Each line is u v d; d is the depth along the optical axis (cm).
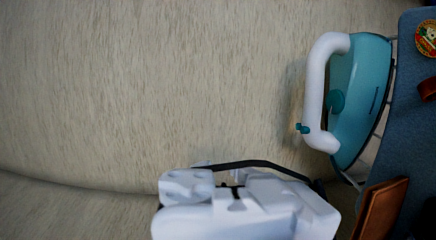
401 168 16.0
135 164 36.1
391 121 18.2
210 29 29.3
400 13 30.9
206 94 33.3
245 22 29.6
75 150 32.9
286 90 35.0
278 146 39.2
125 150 34.7
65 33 24.2
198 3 27.3
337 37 19.6
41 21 21.3
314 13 30.0
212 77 32.3
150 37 28.2
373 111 21.2
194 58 30.7
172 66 30.7
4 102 24.2
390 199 13.6
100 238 23.9
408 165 14.8
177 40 29.2
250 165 7.3
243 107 35.1
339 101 22.8
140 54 29.0
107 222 28.1
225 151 37.8
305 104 23.8
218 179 40.0
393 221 14.4
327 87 36.0
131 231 27.5
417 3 29.5
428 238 7.3
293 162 41.4
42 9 20.2
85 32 25.3
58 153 32.4
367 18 31.1
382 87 19.4
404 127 15.9
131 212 32.4
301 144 39.9
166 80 31.3
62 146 32.0
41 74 25.5
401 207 14.7
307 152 41.0
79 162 34.0
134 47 28.3
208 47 30.4
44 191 30.0
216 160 38.2
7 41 19.2
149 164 36.6
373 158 46.9
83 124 31.4
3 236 11.6
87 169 34.9
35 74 25.1
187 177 5.9
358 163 46.0
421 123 13.1
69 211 27.4
